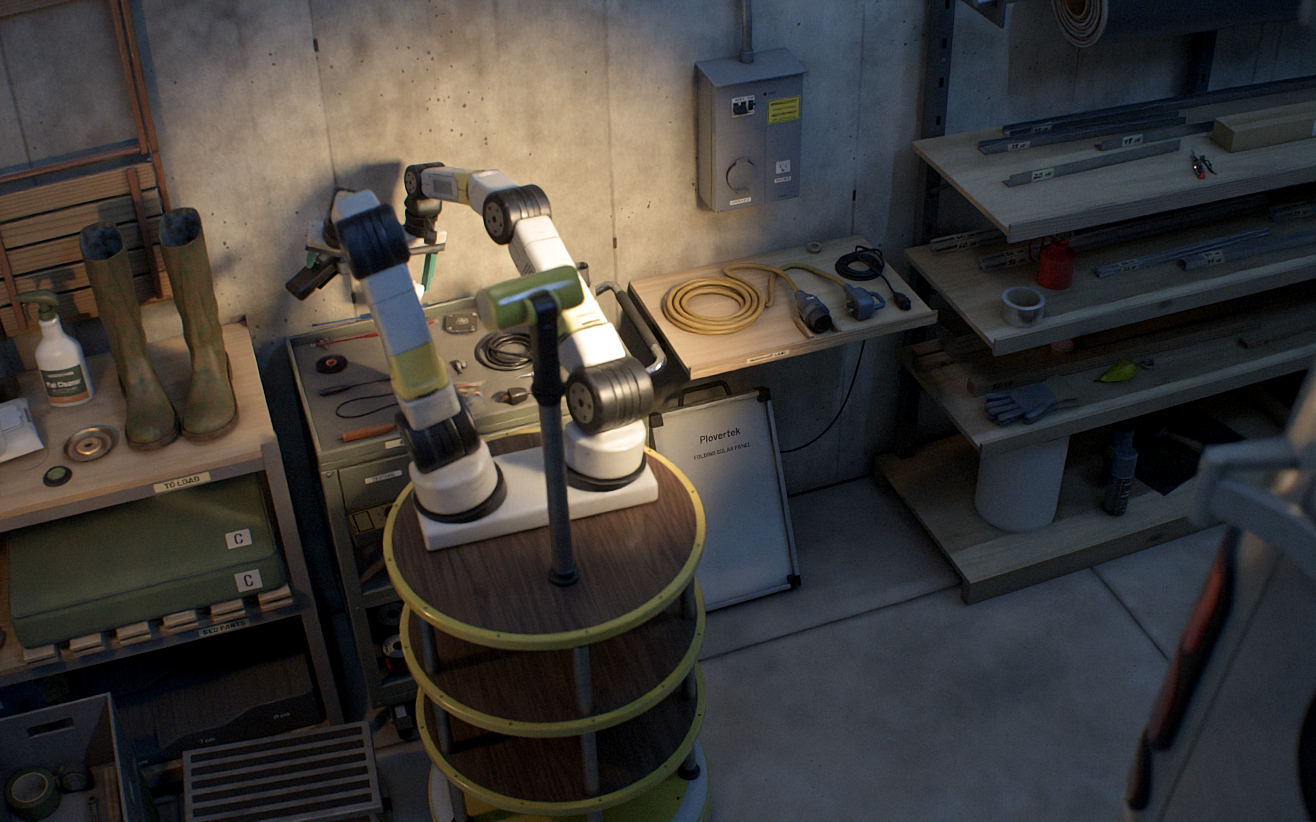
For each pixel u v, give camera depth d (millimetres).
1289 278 3571
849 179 3569
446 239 3275
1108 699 3492
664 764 2820
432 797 3074
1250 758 1462
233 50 2846
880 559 3907
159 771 3232
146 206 2913
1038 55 3548
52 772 3042
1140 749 1737
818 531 3999
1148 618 3704
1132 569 3849
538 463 2751
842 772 3346
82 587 2897
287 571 3148
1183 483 3996
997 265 3586
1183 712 1605
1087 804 3244
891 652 3640
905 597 3792
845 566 3889
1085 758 3350
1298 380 4345
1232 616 1491
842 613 3752
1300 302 4009
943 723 3453
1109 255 3639
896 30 3367
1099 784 3287
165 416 2853
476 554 2628
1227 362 3783
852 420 4040
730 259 3583
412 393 2466
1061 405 3629
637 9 3112
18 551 2983
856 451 4115
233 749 3123
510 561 2613
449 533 2617
